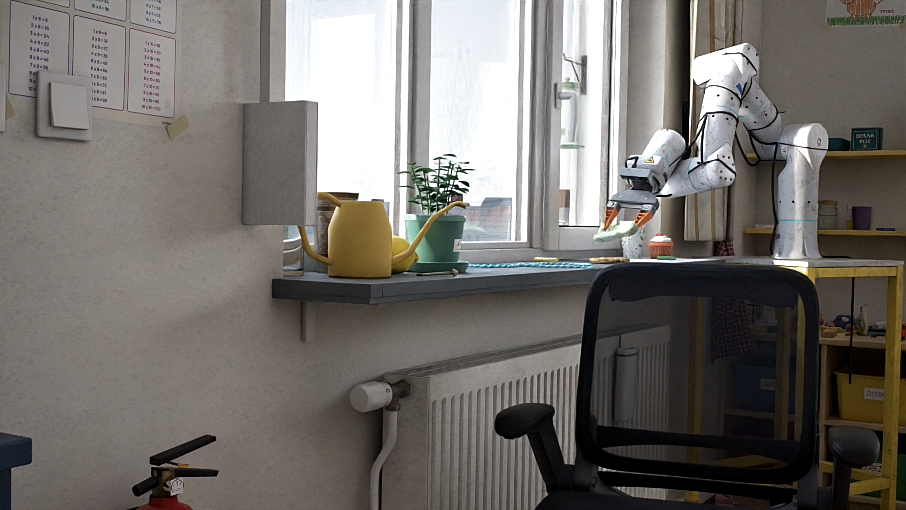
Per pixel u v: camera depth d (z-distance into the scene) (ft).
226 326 5.370
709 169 9.545
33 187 4.358
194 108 5.127
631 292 6.840
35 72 4.345
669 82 10.889
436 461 6.362
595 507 5.987
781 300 6.539
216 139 5.263
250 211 5.409
